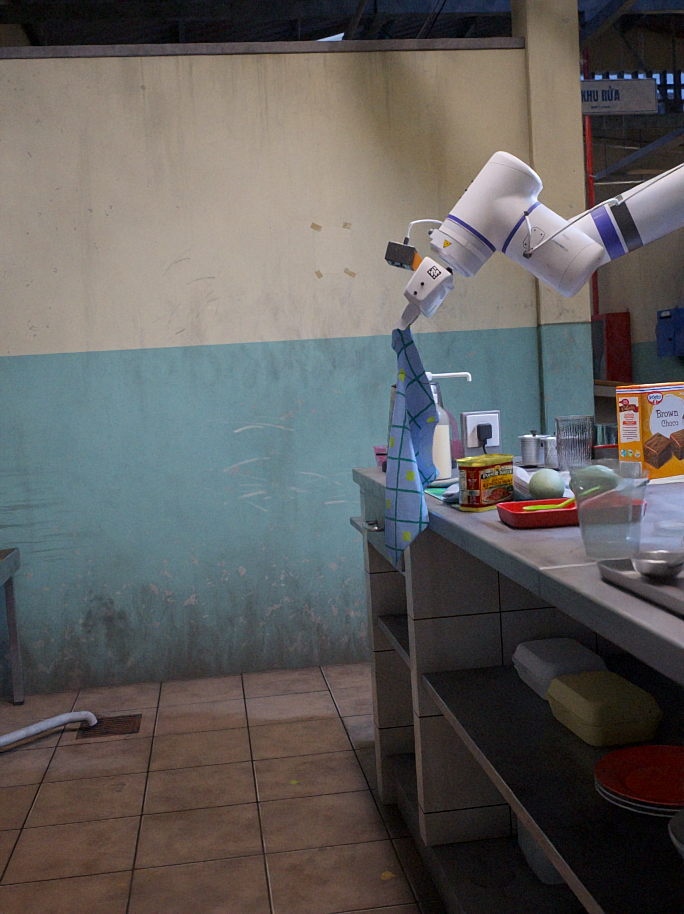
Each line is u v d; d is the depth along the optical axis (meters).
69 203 3.671
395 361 3.863
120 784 2.837
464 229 1.668
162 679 3.827
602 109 7.185
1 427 3.691
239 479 3.816
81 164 3.668
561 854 1.244
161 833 2.505
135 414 3.750
